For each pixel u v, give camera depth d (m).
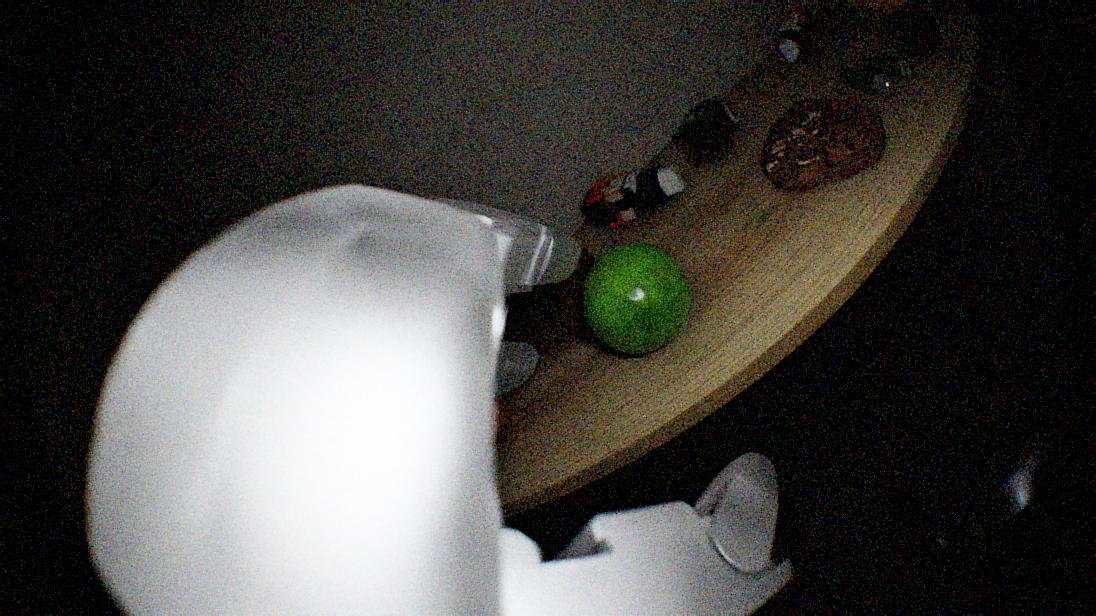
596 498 0.802
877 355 0.550
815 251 0.111
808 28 0.161
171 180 0.245
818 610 0.284
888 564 0.219
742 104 0.230
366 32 0.220
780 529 0.517
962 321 0.312
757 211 0.155
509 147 0.312
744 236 0.155
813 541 0.432
